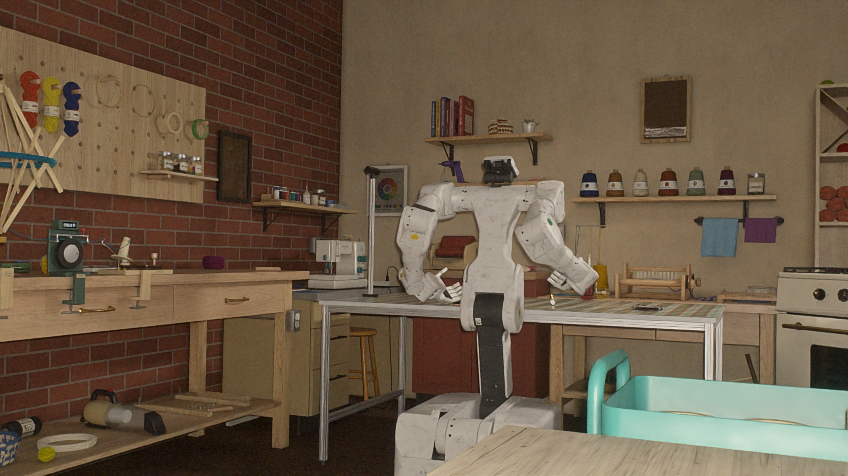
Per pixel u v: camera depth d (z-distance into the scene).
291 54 4.898
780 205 4.317
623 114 4.675
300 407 4.090
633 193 4.513
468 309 3.021
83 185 3.376
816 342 3.315
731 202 4.419
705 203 4.475
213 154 4.219
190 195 3.999
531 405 3.015
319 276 4.476
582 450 0.859
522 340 4.560
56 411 3.302
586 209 4.749
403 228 2.917
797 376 3.396
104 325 2.775
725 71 4.450
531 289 4.538
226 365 4.288
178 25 3.963
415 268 2.982
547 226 2.717
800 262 4.270
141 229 3.740
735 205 4.410
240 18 4.425
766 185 4.348
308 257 5.095
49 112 3.129
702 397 1.246
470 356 4.678
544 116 4.870
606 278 4.521
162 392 3.877
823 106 4.235
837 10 4.230
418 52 5.232
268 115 4.678
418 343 4.818
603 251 4.701
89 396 3.461
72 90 3.239
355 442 3.947
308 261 5.095
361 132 5.391
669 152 4.562
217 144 4.249
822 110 4.236
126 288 2.868
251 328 4.228
